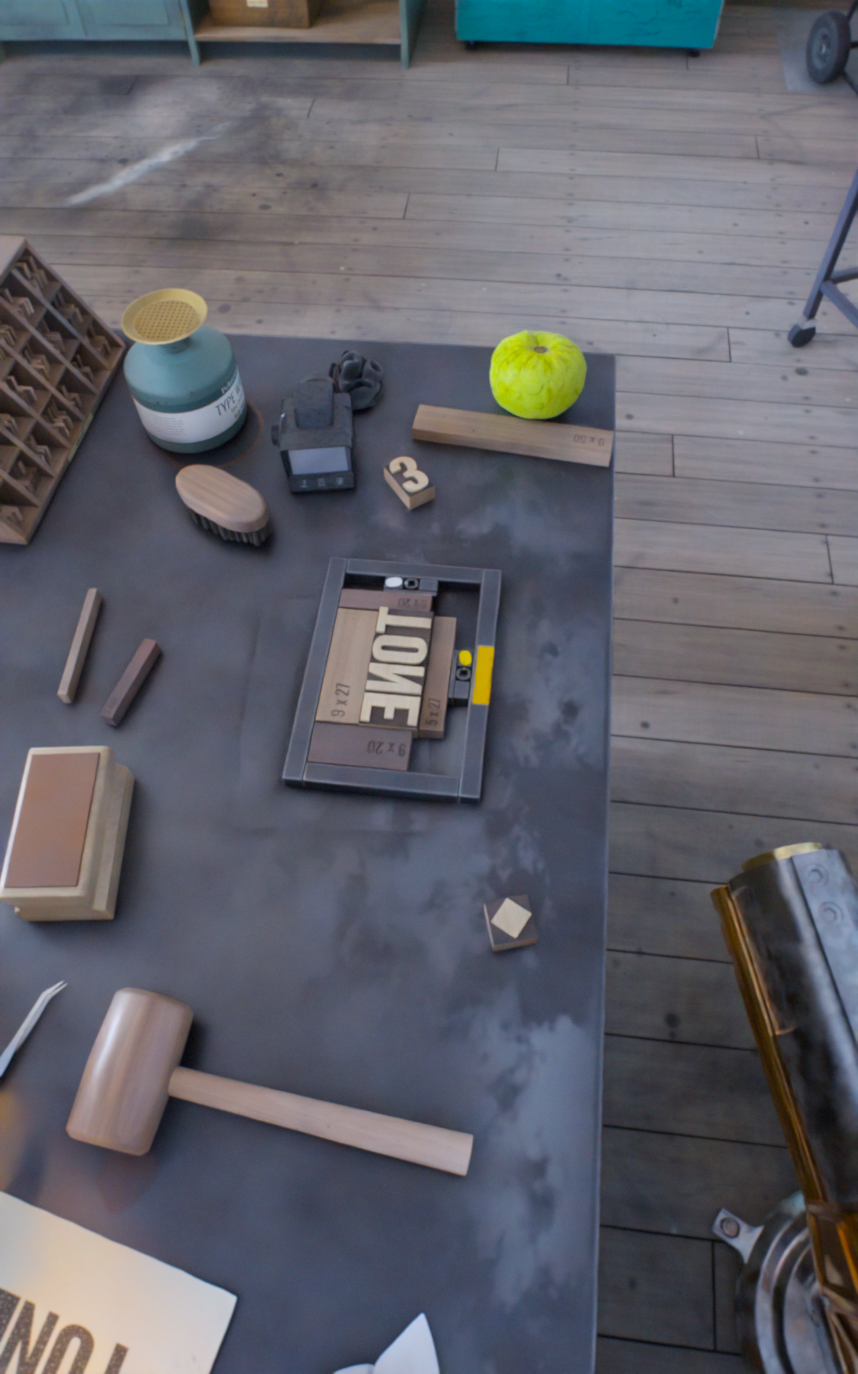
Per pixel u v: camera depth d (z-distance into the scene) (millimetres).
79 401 990
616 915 1604
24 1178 619
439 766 770
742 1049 1487
